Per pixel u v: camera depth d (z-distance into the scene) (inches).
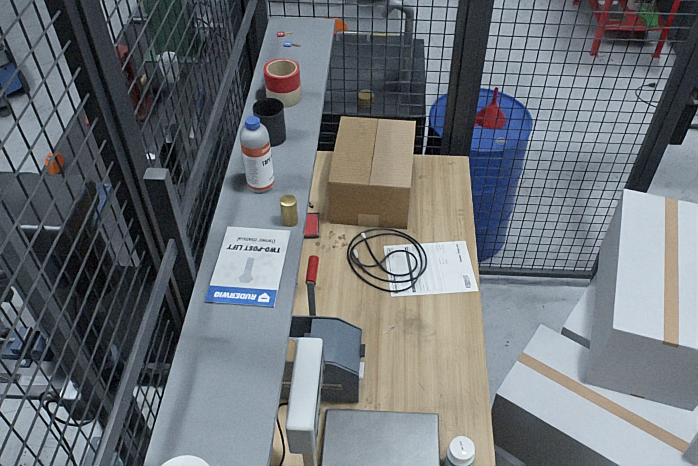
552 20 197.58
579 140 159.53
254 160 60.34
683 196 146.46
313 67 78.03
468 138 102.80
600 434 76.94
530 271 125.46
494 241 130.81
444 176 97.98
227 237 59.26
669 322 73.34
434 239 89.41
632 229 82.92
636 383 78.37
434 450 66.83
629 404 79.58
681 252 80.37
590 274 125.01
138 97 108.44
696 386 75.40
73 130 106.12
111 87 45.76
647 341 72.62
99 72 44.51
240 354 51.26
